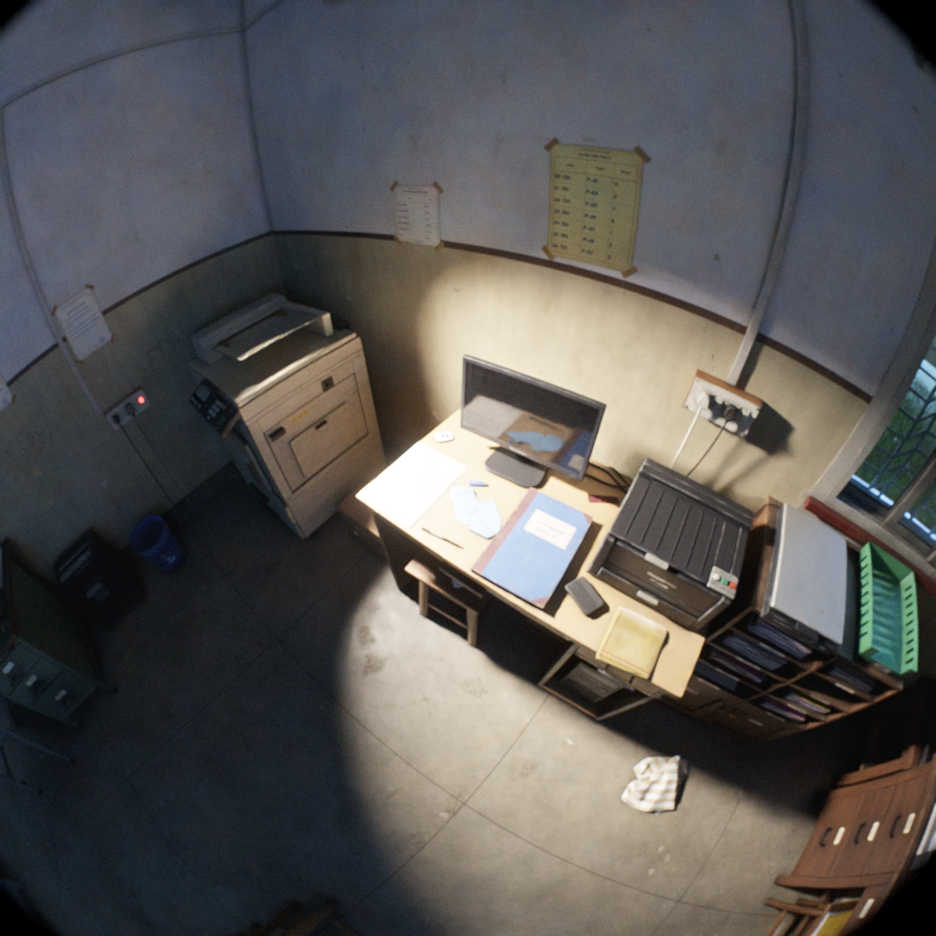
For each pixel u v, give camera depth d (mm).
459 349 1441
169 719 1199
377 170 1109
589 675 1107
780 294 620
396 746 1237
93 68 422
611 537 837
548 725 1275
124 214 1036
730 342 783
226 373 1402
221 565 1828
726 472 993
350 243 1432
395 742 1249
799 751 905
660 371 974
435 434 1374
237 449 1634
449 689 1411
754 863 572
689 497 890
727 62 335
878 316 445
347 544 1933
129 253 1159
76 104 495
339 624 1623
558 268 986
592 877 766
